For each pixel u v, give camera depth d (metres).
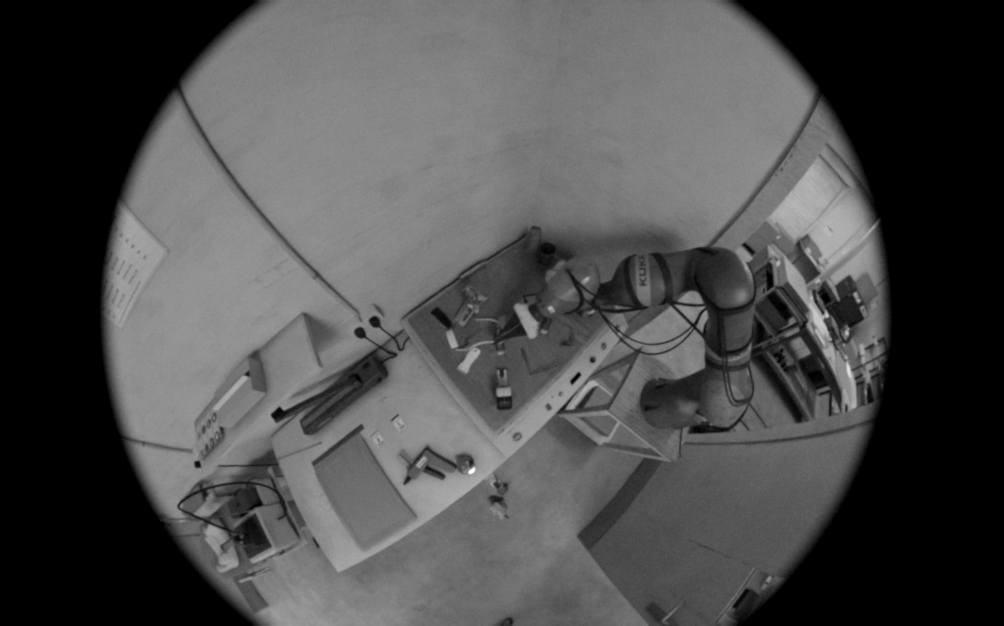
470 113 0.461
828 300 1.476
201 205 0.173
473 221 0.810
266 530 0.355
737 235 0.384
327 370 0.769
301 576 0.695
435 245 0.765
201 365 0.303
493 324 0.836
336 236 0.472
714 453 0.775
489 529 1.139
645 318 0.864
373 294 0.709
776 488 0.299
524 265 0.976
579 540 1.019
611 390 1.620
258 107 0.156
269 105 0.169
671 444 0.693
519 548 1.062
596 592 0.810
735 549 0.260
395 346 0.926
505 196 0.823
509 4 0.231
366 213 0.492
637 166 0.525
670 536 0.575
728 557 0.256
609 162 0.589
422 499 0.632
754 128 0.199
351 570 0.856
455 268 0.950
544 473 1.339
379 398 0.814
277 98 0.171
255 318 0.407
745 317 0.287
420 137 0.436
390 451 0.714
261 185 0.257
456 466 0.700
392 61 0.252
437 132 0.453
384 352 0.911
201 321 0.271
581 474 1.320
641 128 0.433
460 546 1.067
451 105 0.413
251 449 0.615
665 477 0.970
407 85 0.314
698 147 0.348
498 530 1.136
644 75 0.313
